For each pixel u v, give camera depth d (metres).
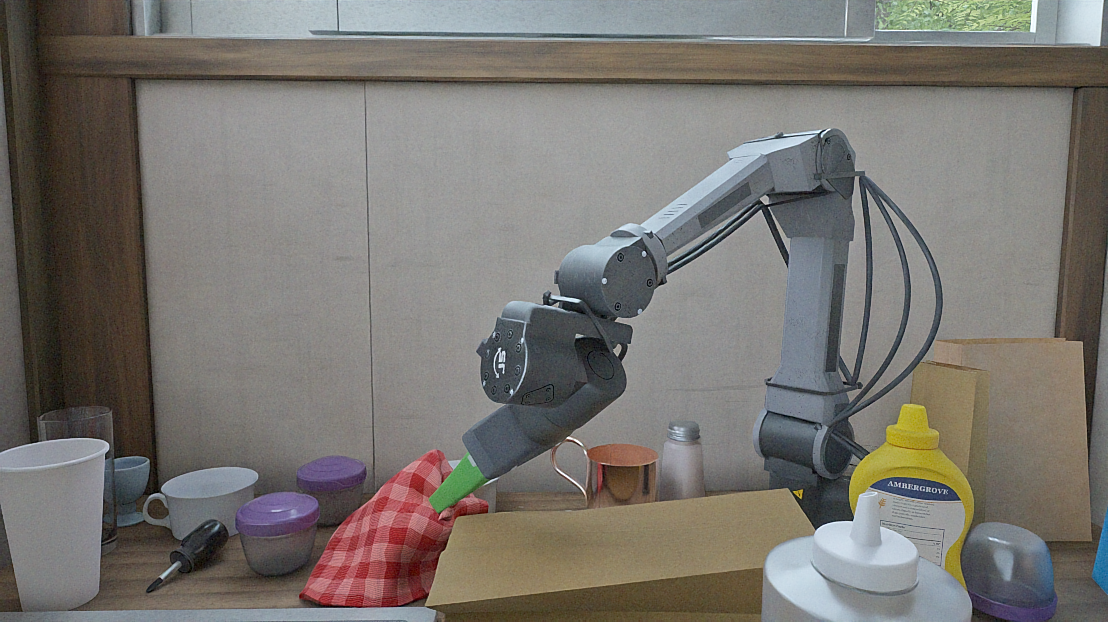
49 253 0.877
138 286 0.893
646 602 0.551
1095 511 0.944
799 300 0.727
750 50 0.880
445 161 0.900
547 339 0.508
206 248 0.903
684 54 0.878
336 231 0.906
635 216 0.914
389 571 0.645
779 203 0.713
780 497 0.642
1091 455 0.951
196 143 0.889
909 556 0.292
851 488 0.620
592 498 0.805
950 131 0.914
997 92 0.911
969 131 0.915
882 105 0.908
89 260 0.888
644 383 0.938
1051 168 0.923
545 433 0.569
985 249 0.932
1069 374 0.786
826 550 0.299
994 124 0.915
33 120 0.849
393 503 0.684
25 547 0.616
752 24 0.899
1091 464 0.951
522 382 0.488
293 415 0.929
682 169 0.910
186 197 0.896
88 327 0.897
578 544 0.598
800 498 0.720
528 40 0.873
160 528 0.815
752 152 0.655
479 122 0.896
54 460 0.679
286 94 0.886
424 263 0.913
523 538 0.621
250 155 0.893
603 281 0.520
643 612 0.562
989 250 0.932
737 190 0.616
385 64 0.870
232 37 0.863
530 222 0.911
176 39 0.860
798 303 0.727
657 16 0.895
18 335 0.842
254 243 0.904
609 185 0.909
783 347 0.741
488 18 0.890
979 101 0.911
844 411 0.694
